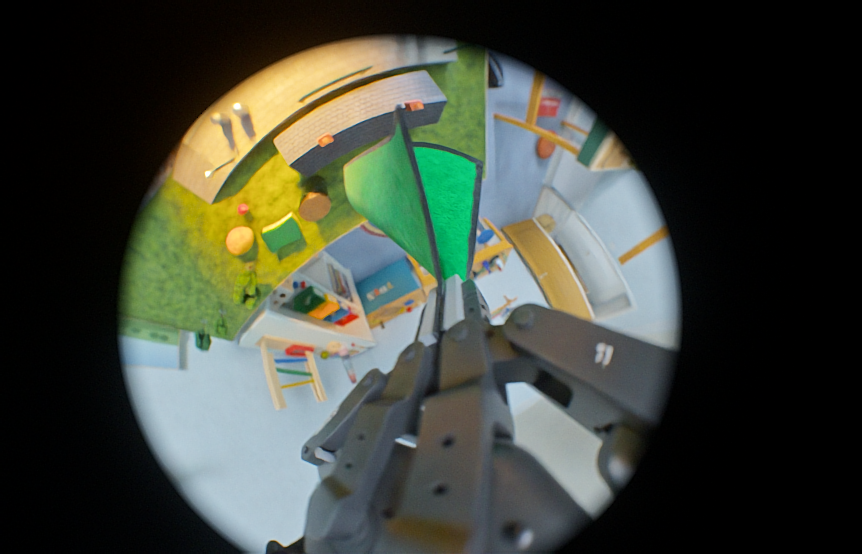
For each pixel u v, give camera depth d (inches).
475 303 2.34
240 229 7.94
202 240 5.88
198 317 11.03
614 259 25.69
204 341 11.04
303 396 34.74
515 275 78.89
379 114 3.62
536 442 31.35
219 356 16.79
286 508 9.75
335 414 2.34
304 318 49.41
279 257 14.08
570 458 14.61
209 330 14.30
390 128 5.12
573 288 60.15
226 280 11.25
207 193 3.53
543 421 39.38
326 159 5.98
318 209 8.15
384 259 76.12
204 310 11.26
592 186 18.89
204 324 12.21
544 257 69.23
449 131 7.31
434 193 2.84
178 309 7.49
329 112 3.07
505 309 77.41
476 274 68.72
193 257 6.06
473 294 2.52
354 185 5.34
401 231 3.86
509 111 14.31
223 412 12.64
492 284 81.85
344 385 54.14
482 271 75.69
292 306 44.51
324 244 15.97
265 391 24.65
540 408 49.79
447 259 3.34
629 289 21.36
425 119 4.72
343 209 13.09
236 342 22.26
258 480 10.19
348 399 2.44
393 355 87.95
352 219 14.67
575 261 100.94
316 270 53.30
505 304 72.17
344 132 4.21
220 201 4.92
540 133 11.70
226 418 12.59
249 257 11.46
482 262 66.55
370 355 87.33
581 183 22.93
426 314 2.80
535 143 23.57
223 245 8.08
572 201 33.74
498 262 70.19
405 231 3.68
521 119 15.78
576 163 18.71
